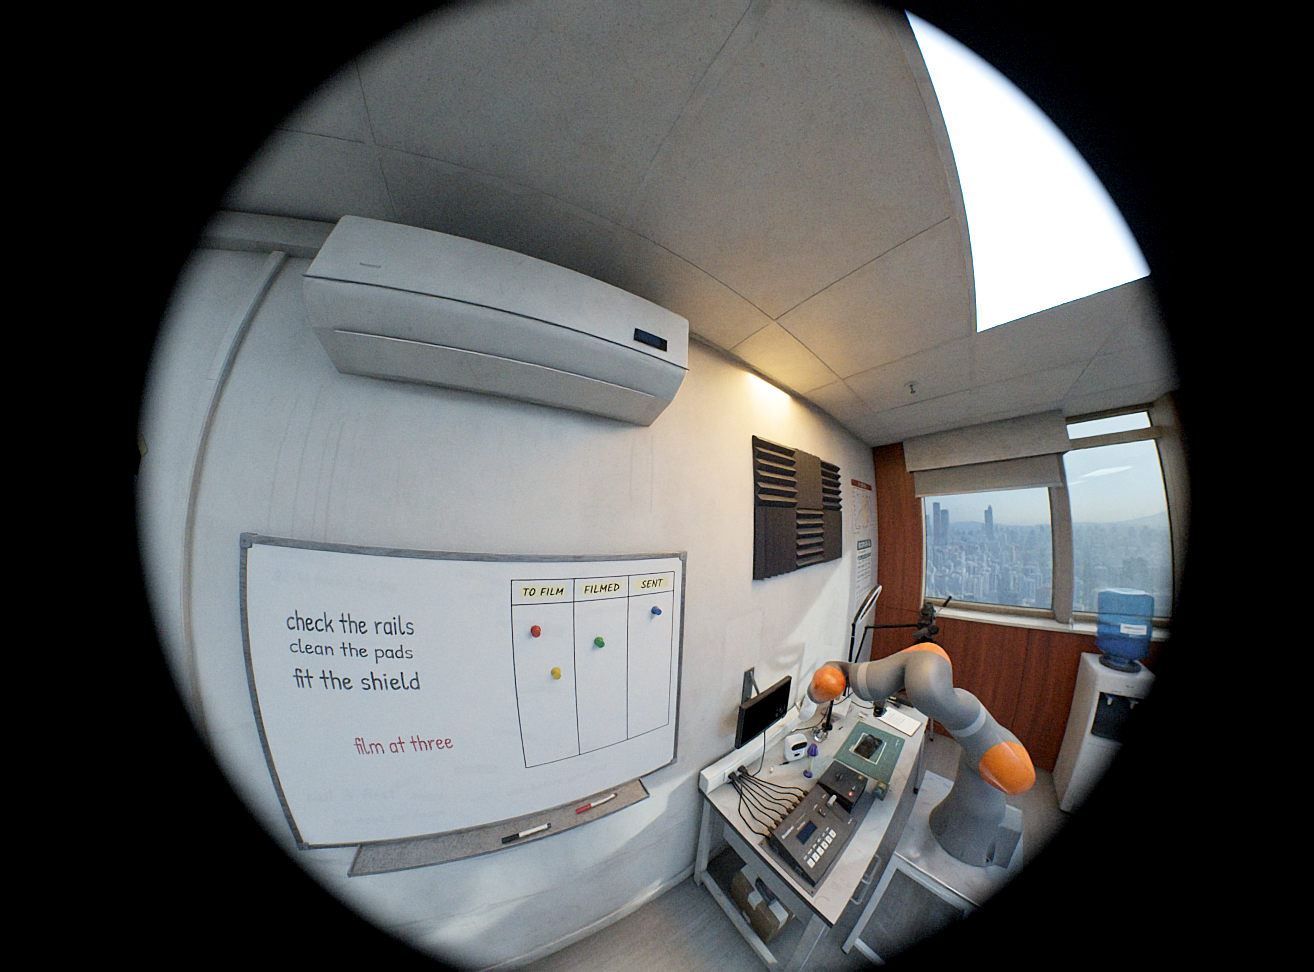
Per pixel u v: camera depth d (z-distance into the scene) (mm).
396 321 313
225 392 190
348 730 255
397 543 402
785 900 325
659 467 771
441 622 416
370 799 228
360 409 373
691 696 743
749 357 1018
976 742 324
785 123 236
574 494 628
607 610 620
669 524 769
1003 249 289
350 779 221
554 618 548
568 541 607
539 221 444
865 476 1859
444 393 478
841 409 1408
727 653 845
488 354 430
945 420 1304
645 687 644
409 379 427
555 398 574
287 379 275
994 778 251
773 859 380
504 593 497
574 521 621
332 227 269
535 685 496
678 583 743
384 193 270
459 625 435
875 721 878
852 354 888
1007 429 1074
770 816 509
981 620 1123
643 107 233
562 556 576
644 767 598
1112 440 578
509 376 483
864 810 464
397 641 359
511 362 451
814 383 1162
